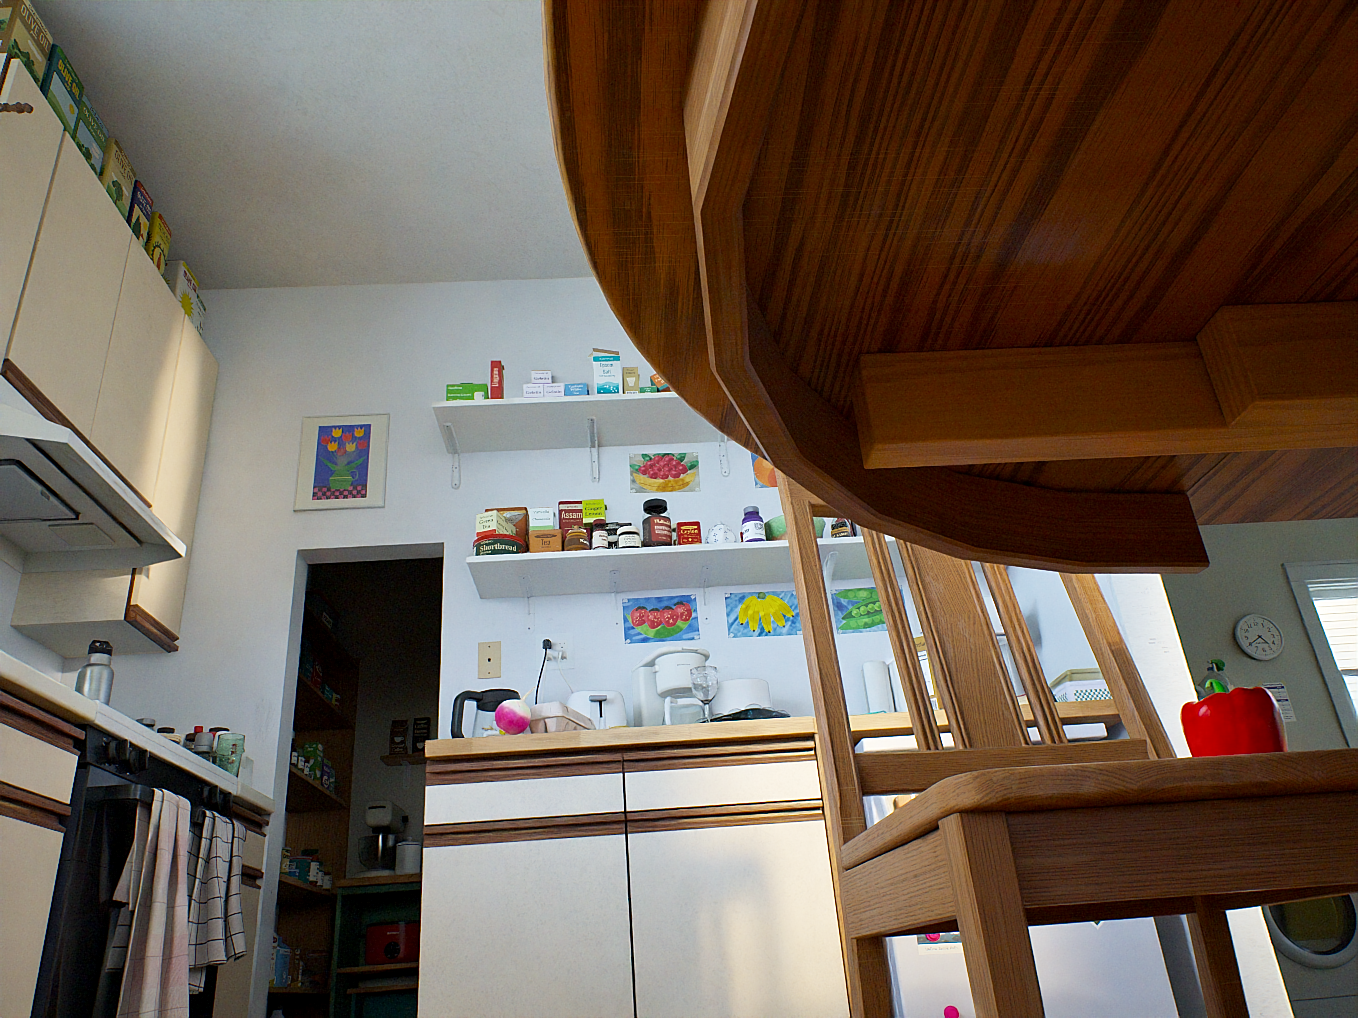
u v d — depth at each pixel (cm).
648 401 317.7
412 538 324.3
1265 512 98.7
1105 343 69.6
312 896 455.4
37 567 282.8
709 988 217.5
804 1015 215.9
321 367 351.2
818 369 69.9
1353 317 66.2
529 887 225.0
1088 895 68.1
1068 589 127.1
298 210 331.5
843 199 54.9
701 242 46.2
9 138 229.8
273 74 283.4
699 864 228.5
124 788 192.2
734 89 38.3
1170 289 64.5
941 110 49.7
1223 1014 100.9
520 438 332.7
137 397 286.8
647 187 53.0
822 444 69.8
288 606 312.7
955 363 68.2
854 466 73.8
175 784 225.1
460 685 303.9
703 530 329.7
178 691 299.7
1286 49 47.8
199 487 327.4
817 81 47.5
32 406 234.5
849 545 298.6
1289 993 422.8
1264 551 585.2
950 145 51.8
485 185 327.5
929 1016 214.7
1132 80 48.9
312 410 343.6
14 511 260.0
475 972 217.0
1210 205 57.5
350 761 509.2
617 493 334.4
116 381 274.9
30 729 172.4
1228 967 102.3
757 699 286.0
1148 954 221.8
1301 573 577.6
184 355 320.6
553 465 338.0
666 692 282.3
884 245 58.6
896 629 120.9
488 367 354.0
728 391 57.7
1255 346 64.9
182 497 313.9
